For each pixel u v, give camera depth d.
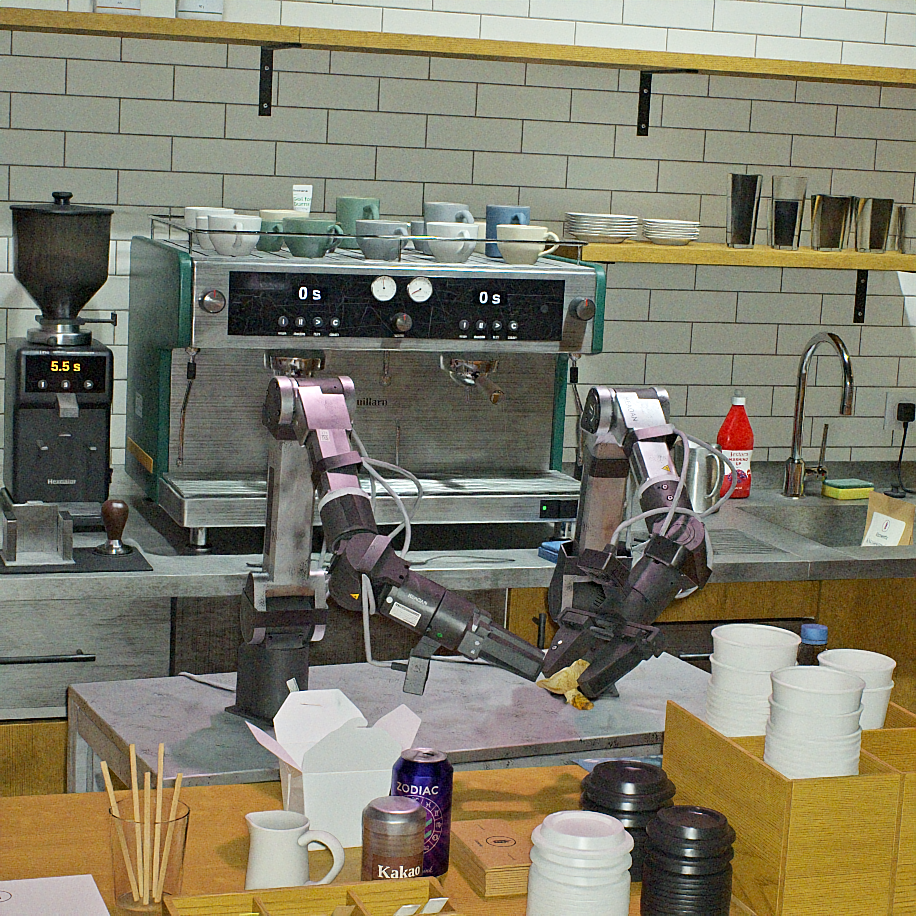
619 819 1.979
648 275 4.132
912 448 4.404
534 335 3.506
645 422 2.439
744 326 4.222
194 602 3.264
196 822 2.082
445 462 3.677
